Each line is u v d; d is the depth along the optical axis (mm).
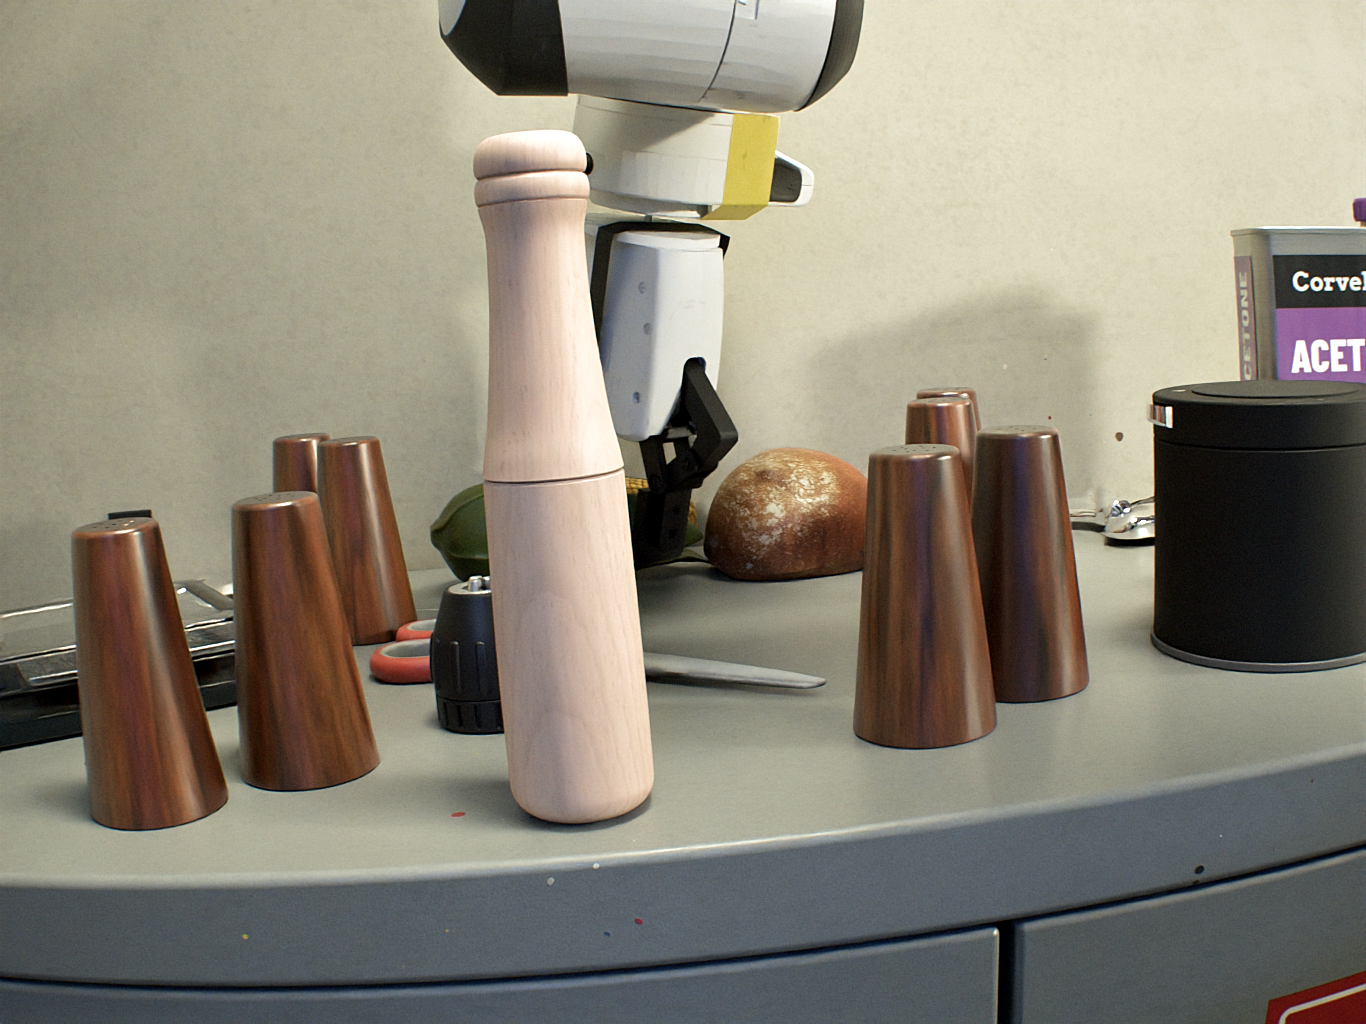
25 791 432
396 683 562
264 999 370
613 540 386
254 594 431
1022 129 817
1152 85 820
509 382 378
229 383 792
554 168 370
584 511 379
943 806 388
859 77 803
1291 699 445
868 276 820
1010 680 477
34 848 379
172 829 399
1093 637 553
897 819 382
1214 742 414
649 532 703
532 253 373
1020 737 441
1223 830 389
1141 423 849
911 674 438
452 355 803
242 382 792
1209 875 391
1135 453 852
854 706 462
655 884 373
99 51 754
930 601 436
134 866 368
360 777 445
